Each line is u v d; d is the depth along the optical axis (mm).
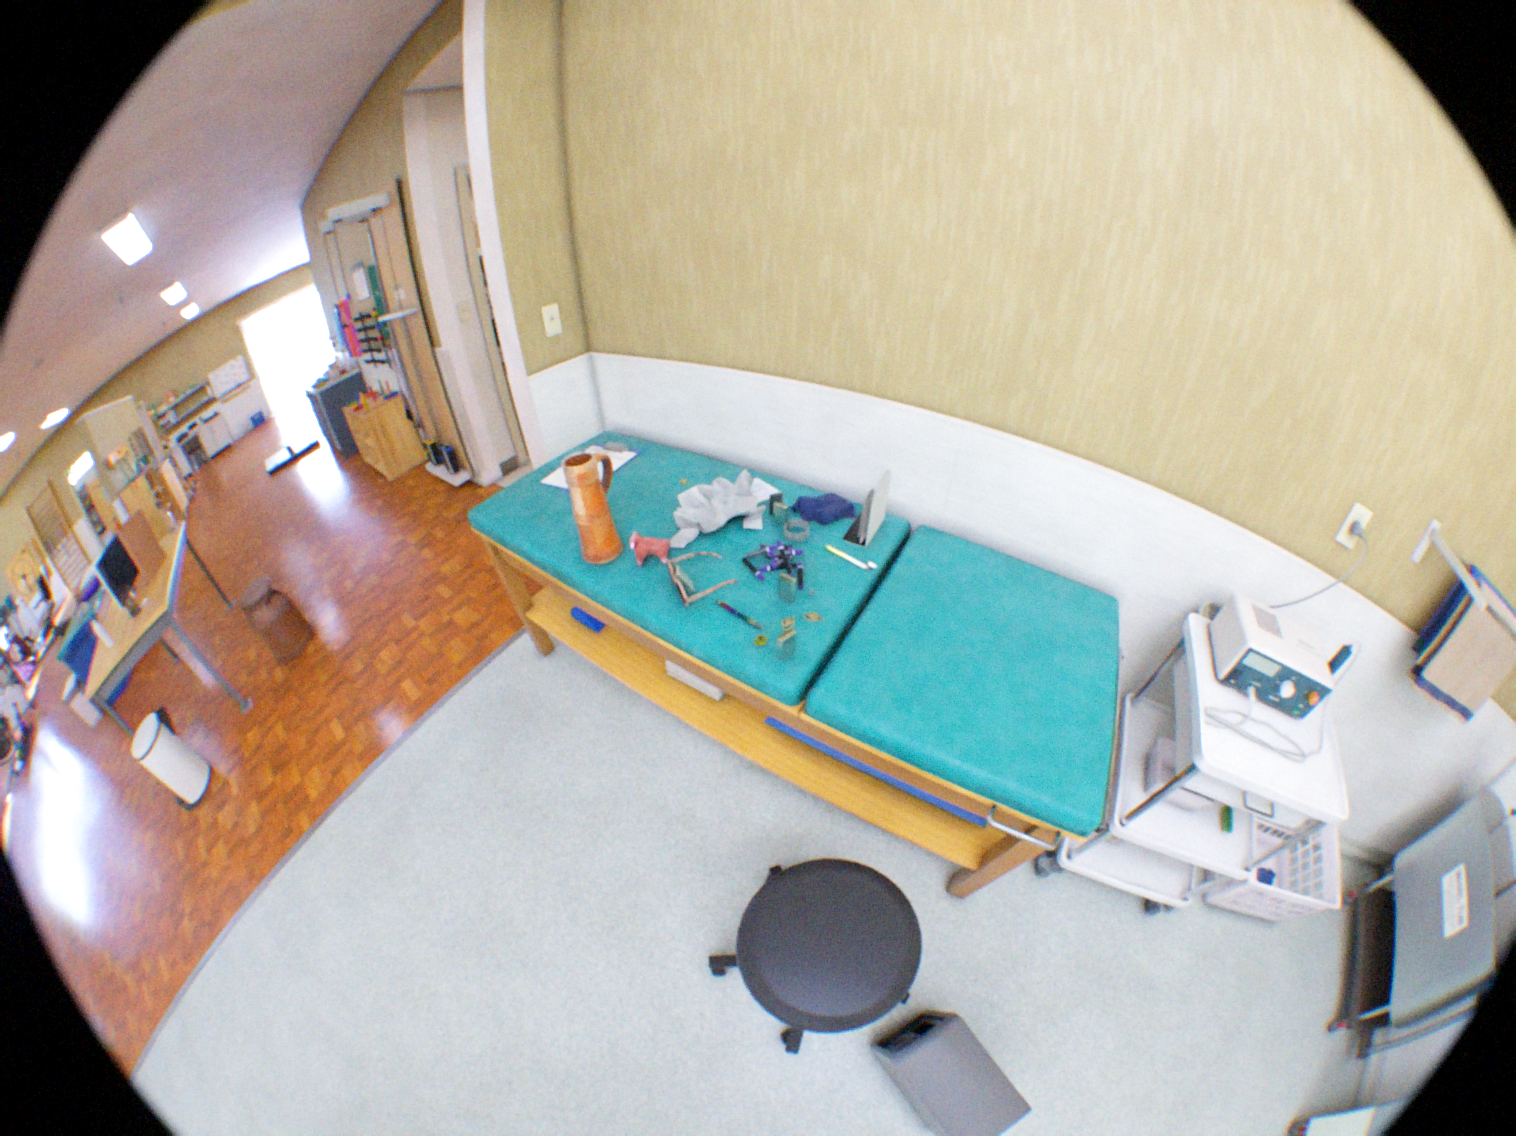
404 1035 683
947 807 1060
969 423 1065
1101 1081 628
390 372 2872
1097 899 1067
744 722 1327
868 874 786
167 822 805
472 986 868
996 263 806
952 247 833
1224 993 692
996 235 766
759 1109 710
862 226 899
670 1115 681
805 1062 813
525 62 742
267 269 3970
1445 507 332
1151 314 683
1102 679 865
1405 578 486
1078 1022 792
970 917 1092
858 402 1198
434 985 838
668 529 1245
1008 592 1067
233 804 1043
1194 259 557
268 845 984
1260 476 701
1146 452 857
